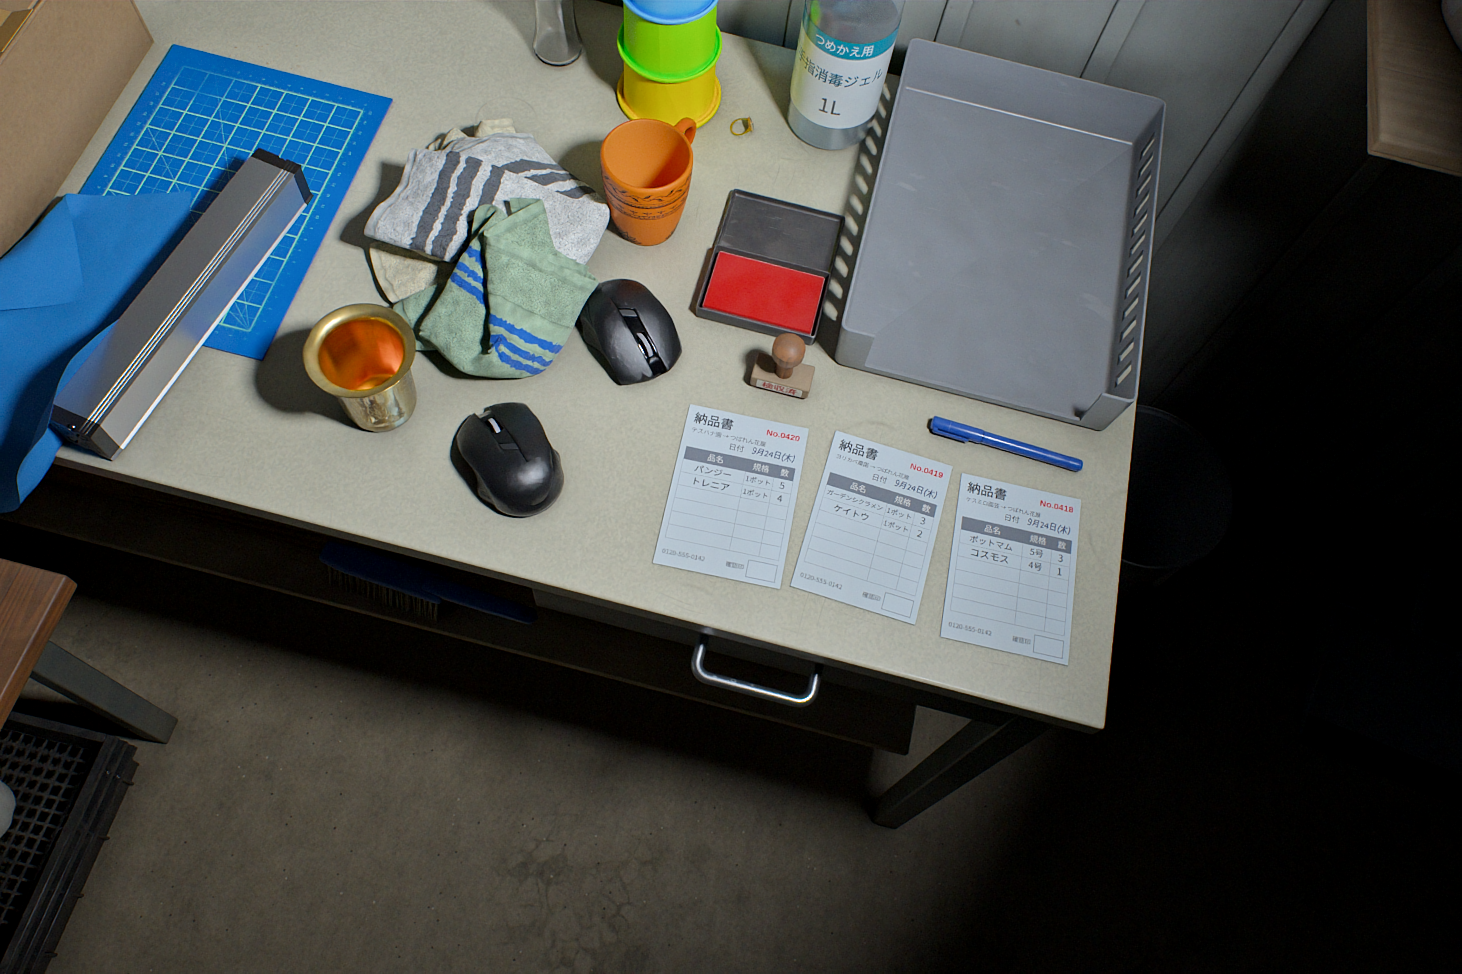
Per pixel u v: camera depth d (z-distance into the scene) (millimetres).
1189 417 1642
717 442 978
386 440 952
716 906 1513
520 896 1496
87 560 1633
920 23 1138
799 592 928
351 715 1574
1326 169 1180
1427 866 1620
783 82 1158
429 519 926
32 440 923
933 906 1537
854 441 990
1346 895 1593
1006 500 979
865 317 1042
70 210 1011
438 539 920
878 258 1071
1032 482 990
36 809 1457
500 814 1537
